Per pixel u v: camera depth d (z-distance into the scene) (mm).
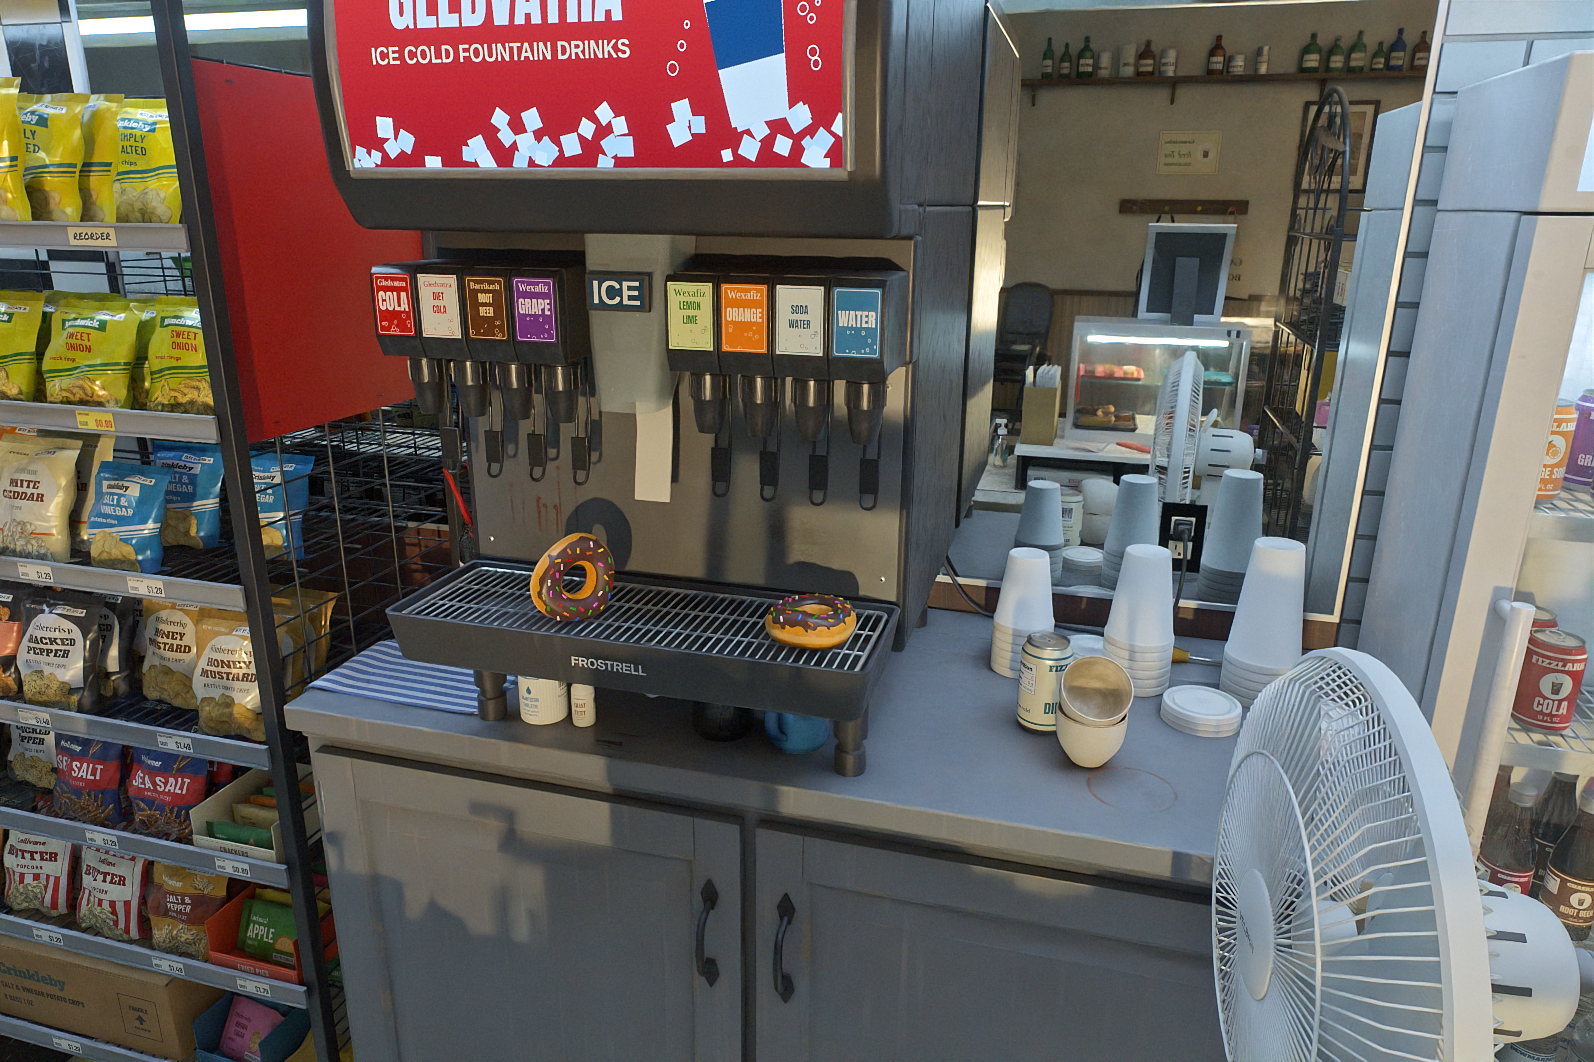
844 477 1211
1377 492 1522
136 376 1481
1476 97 1255
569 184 997
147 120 1628
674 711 1390
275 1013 1775
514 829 1370
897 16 890
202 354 1415
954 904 1209
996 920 1209
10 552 1568
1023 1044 1238
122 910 1734
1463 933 596
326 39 1001
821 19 879
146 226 1285
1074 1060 1225
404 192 1053
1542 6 1307
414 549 2020
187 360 1414
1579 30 1304
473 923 1428
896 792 1204
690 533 1287
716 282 1028
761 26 894
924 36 1022
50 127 1459
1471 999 585
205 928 1694
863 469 1124
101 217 1516
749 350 1035
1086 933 1180
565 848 1352
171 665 1616
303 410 1502
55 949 1820
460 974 1463
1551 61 1048
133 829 1812
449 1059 1518
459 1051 1508
